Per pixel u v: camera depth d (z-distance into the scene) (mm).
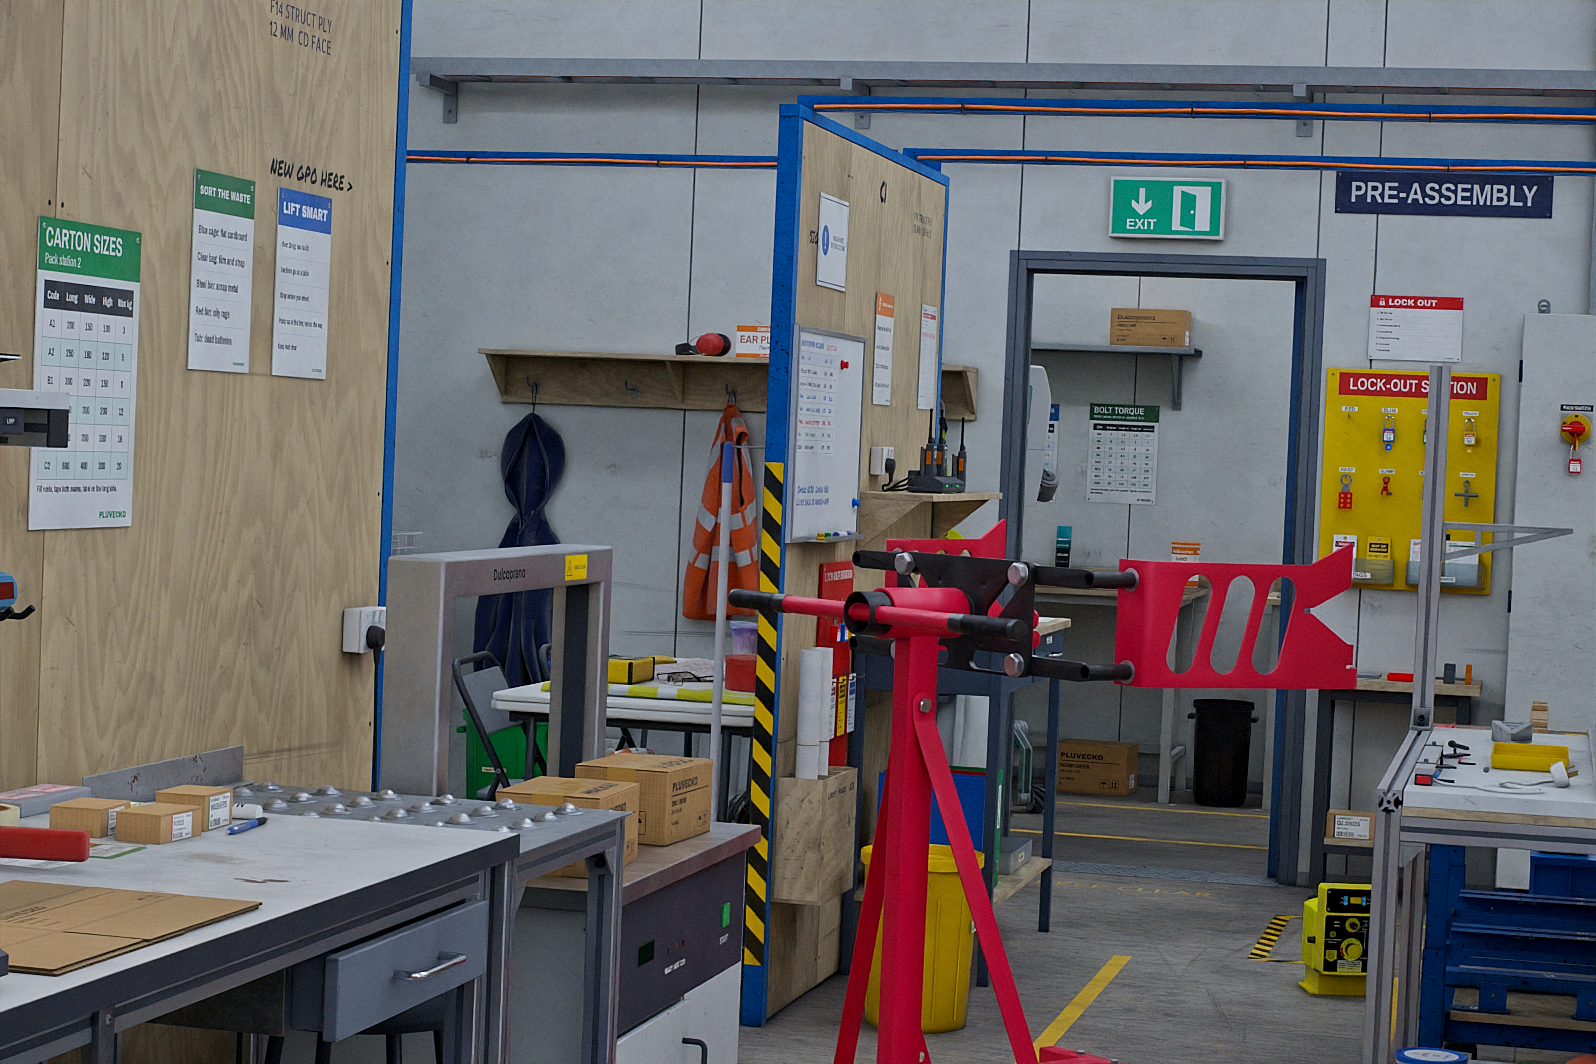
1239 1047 7113
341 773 5067
